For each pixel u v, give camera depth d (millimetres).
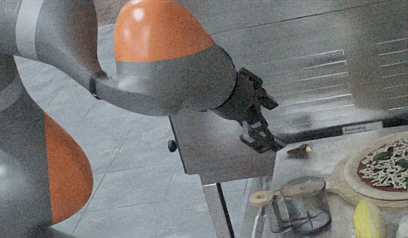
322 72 1866
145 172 4082
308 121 1925
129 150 4401
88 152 4527
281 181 1756
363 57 1834
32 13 1134
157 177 3990
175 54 1088
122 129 4721
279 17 1827
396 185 1568
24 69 6569
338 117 1907
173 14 1092
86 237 3593
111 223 3659
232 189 3667
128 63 1103
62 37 1128
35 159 1373
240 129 1963
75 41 1133
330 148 1842
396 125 1891
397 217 1496
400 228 1379
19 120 1342
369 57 1831
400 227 1381
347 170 1673
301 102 1904
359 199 1573
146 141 4457
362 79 1857
